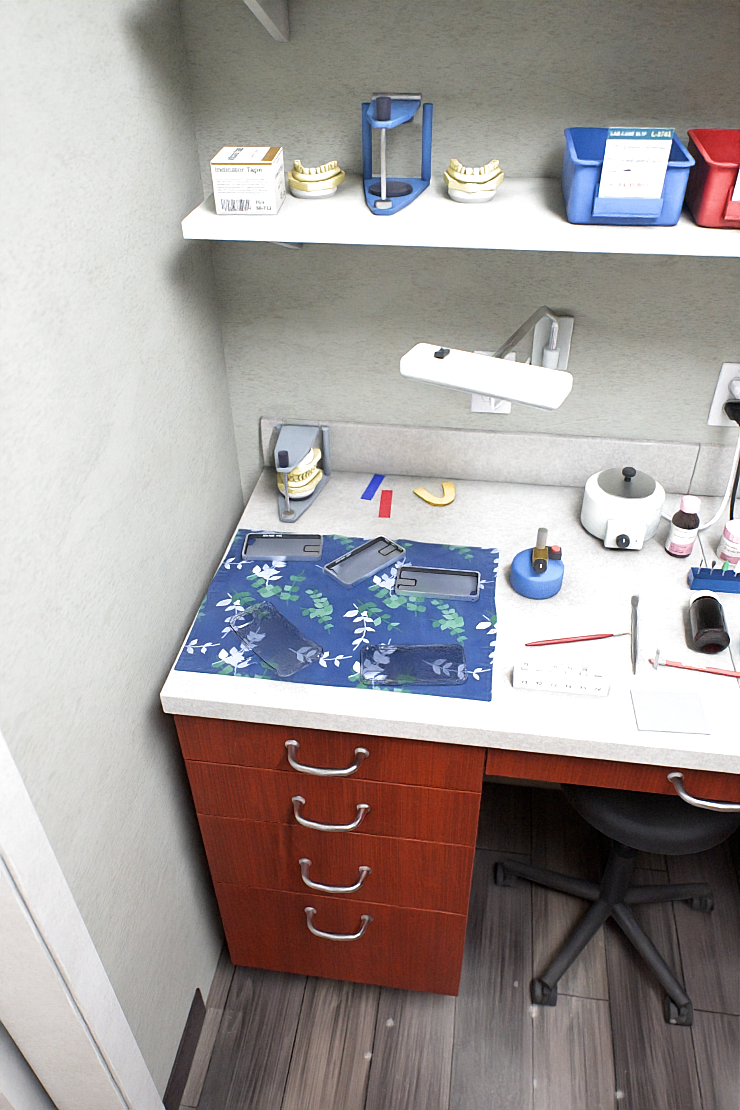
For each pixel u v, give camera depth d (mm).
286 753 1199
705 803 1069
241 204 1080
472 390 1065
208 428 1414
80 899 1064
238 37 1164
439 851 1294
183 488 1317
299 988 1696
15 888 899
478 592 1265
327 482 1534
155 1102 1384
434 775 1181
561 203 1110
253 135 1240
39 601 904
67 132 884
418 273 1330
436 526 1421
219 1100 1539
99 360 998
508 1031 1626
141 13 1037
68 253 906
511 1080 1558
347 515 1450
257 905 1478
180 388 1270
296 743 1178
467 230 1026
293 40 1157
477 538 1392
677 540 1324
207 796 1294
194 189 1263
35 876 920
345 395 1483
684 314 1309
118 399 1059
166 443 1231
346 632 1215
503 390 1042
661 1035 1617
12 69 778
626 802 1379
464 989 1690
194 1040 1594
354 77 1174
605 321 1334
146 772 1256
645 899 1736
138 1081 1295
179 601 1340
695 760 1051
